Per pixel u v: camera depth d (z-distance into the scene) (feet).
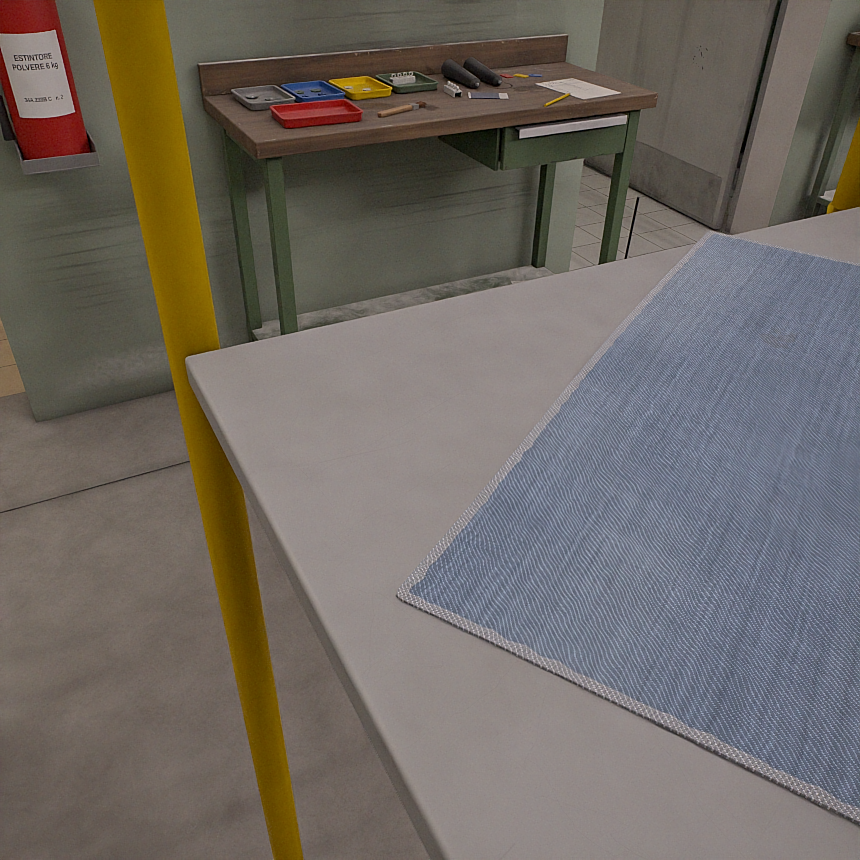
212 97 6.987
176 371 1.568
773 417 1.371
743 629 0.989
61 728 5.228
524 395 1.421
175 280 1.441
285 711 5.365
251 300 8.102
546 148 7.309
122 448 7.680
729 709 0.895
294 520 1.143
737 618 1.003
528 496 1.188
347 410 1.372
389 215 8.624
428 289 9.153
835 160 11.619
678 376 1.474
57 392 7.929
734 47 11.286
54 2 5.909
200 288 1.478
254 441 1.294
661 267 1.881
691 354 1.541
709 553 1.098
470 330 1.612
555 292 1.761
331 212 8.281
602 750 0.858
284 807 2.554
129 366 8.142
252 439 1.299
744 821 0.797
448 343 1.567
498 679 0.929
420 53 7.715
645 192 13.729
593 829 0.787
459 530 1.125
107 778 4.953
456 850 0.768
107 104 6.765
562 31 8.416
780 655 0.957
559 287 1.782
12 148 6.609
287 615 6.040
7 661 5.649
